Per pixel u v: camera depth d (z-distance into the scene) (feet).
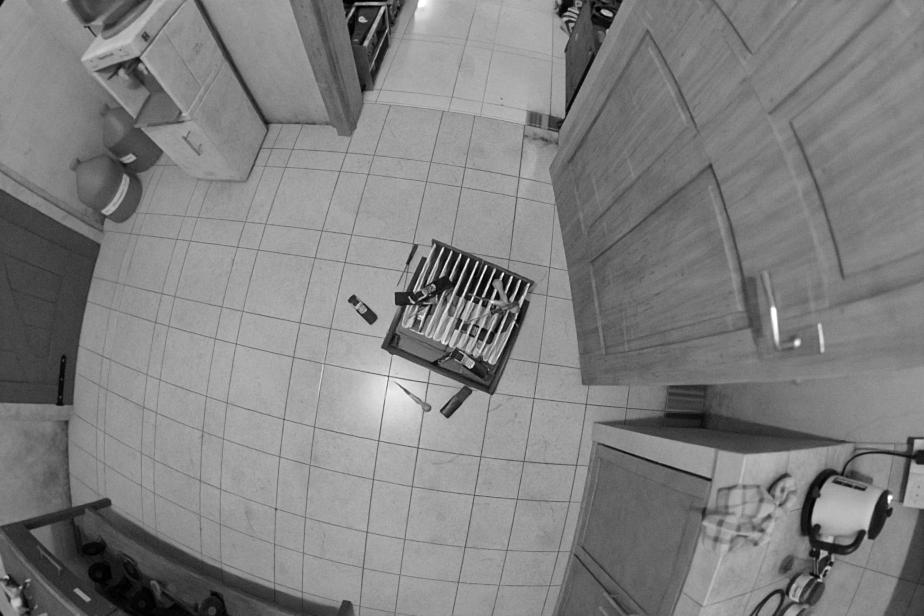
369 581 4.187
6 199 2.171
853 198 1.011
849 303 1.108
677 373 2.725
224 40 3.318
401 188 5.230
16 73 1.561
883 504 1.175
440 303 4.209
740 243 1.913
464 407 4.748
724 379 2.140
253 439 4.438
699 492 2.303
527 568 4.377
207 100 3.463
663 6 1.987
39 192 2.917
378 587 4.178
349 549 4.264
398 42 5.806
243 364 4.614
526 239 5.220
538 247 5.212
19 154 2.260
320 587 4.096
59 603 1.237
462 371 4.808
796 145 1.324
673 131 2.419
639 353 3.349
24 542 1.476
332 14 3.309
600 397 4.892
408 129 5.428
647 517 2.926
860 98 0.787
